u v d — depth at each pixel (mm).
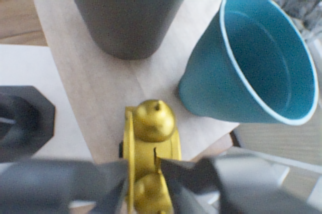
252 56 228
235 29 204
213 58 126
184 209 60
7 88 289
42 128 299
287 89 183
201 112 217
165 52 283
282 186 886
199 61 153
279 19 169
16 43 799
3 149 264
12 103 234
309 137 641
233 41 226
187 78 194
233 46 234
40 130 297
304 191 759
